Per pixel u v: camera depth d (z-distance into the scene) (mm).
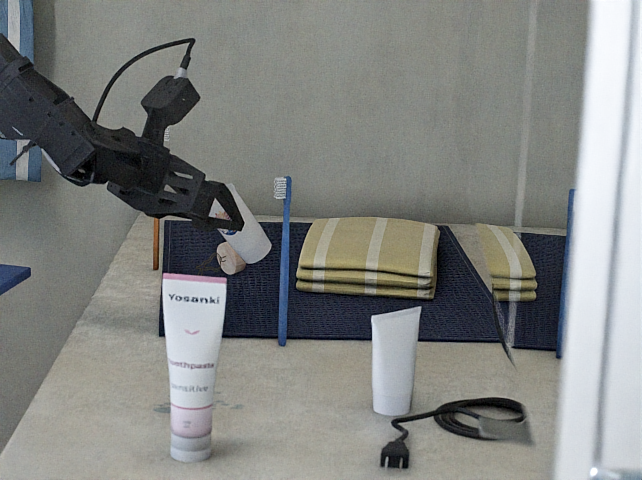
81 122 1662
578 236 607
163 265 2069
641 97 592
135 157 1718
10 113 1657
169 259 2097
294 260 2114
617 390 619
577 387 621
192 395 1444
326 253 1976
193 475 1431
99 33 2309
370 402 1625
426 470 1462
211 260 2100
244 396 1628
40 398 1600
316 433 1539
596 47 589
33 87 1651
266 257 2123
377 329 1568
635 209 602
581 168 601
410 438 1536
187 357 1441
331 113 2328
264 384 1664
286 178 1736
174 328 1444
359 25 2296
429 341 1821
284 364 1727
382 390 1585
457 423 1567
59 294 2404
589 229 606
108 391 1626
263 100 2326
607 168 600
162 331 1807
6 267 1919
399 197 2355
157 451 1480
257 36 2304
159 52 2313
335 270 1963
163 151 1727
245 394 1633
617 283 609
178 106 1717
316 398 1630
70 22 2306
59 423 1538
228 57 2312
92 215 2374
